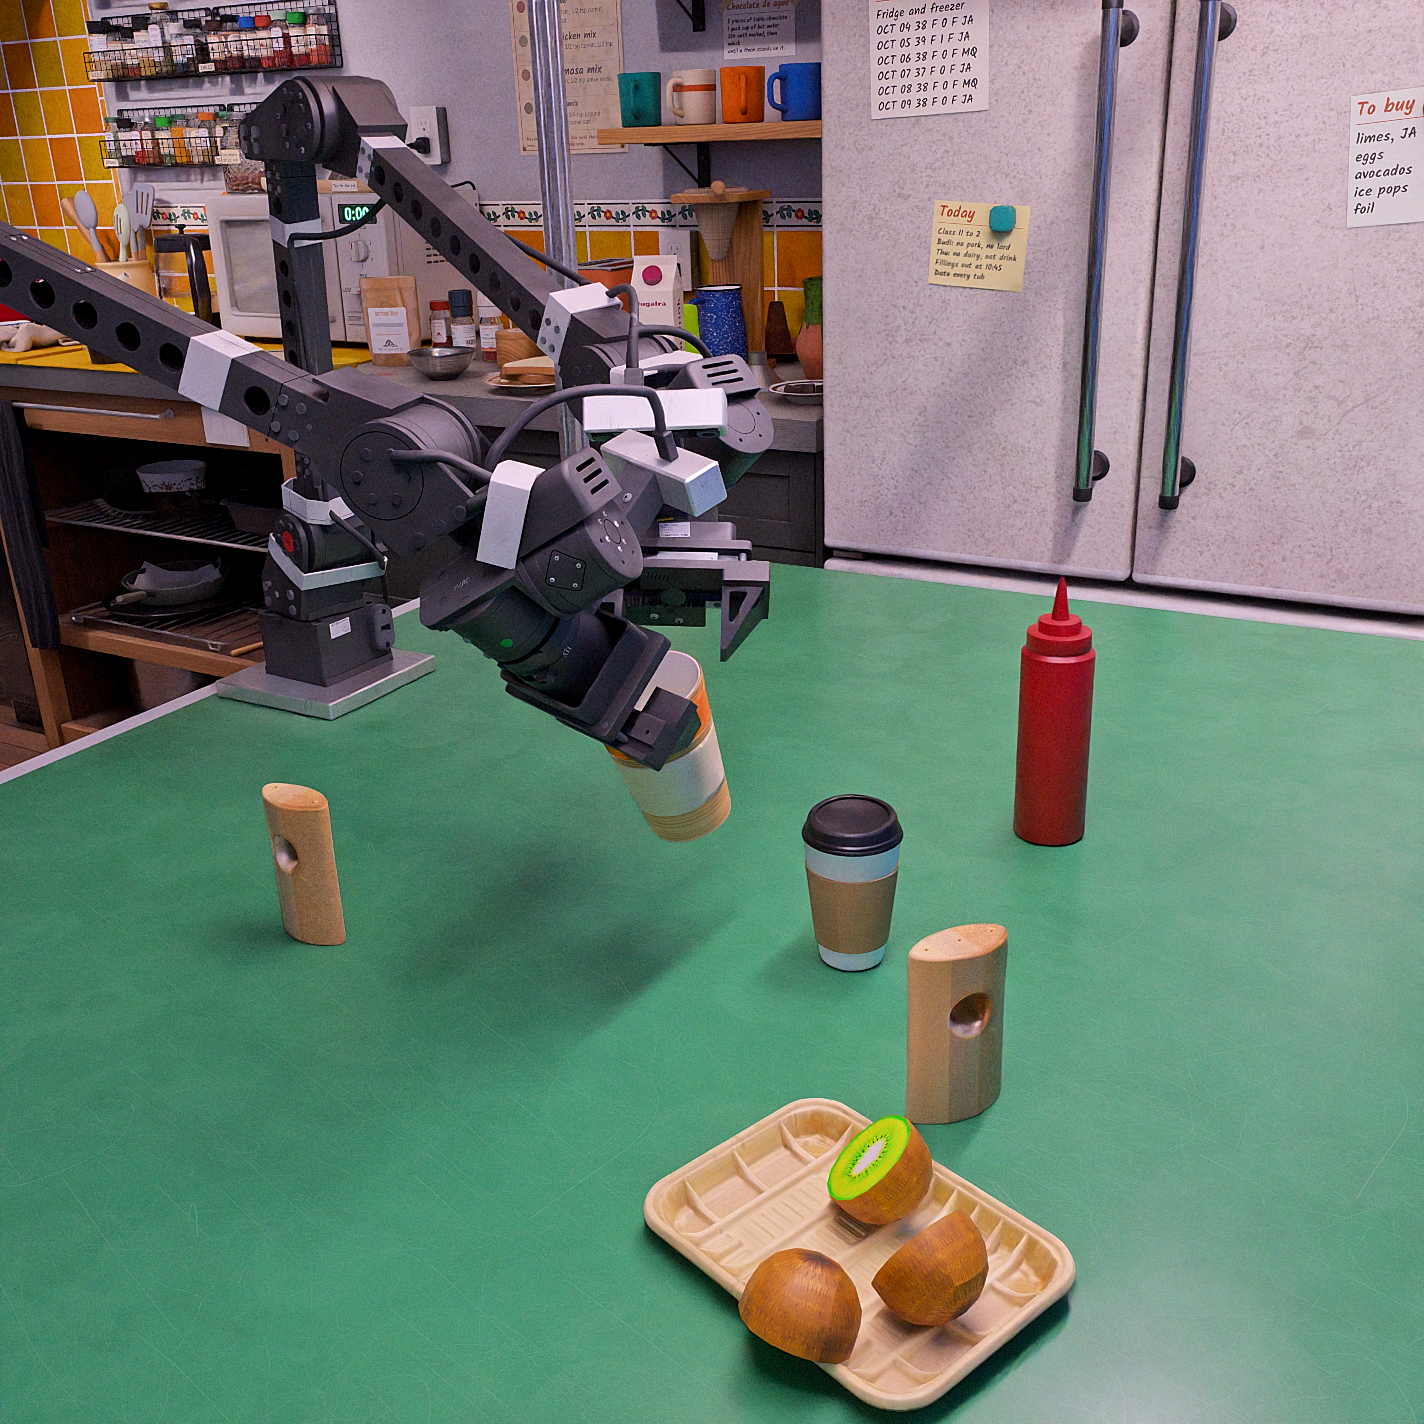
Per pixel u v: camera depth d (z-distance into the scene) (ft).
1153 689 4.738
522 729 4.609
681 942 3.366
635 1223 2.507
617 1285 2.375
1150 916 3.403
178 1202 2.600
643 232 9.875
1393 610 5.936
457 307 9.331
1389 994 3.073
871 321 6.637
